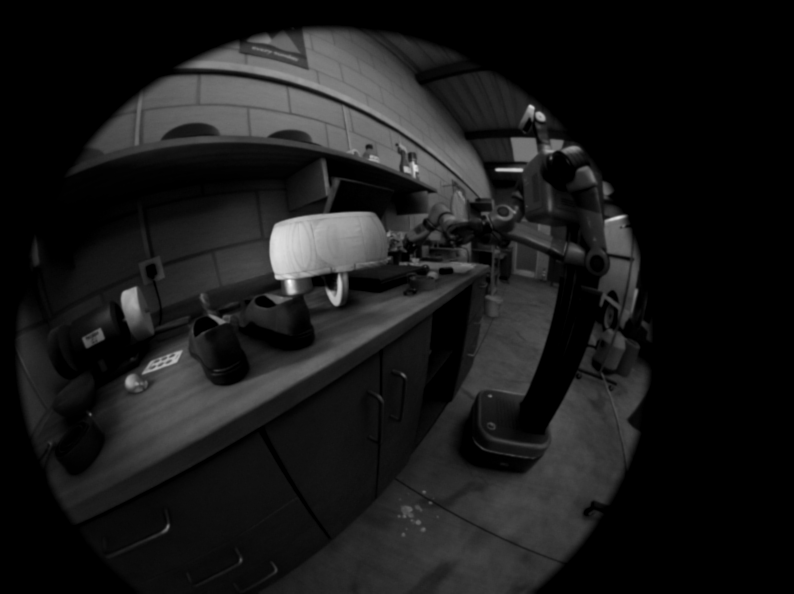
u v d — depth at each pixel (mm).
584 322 409
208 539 228
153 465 150
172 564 175
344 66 582
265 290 842
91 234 322
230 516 253
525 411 774
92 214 298
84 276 348
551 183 283
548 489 552
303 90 564
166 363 355
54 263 194
